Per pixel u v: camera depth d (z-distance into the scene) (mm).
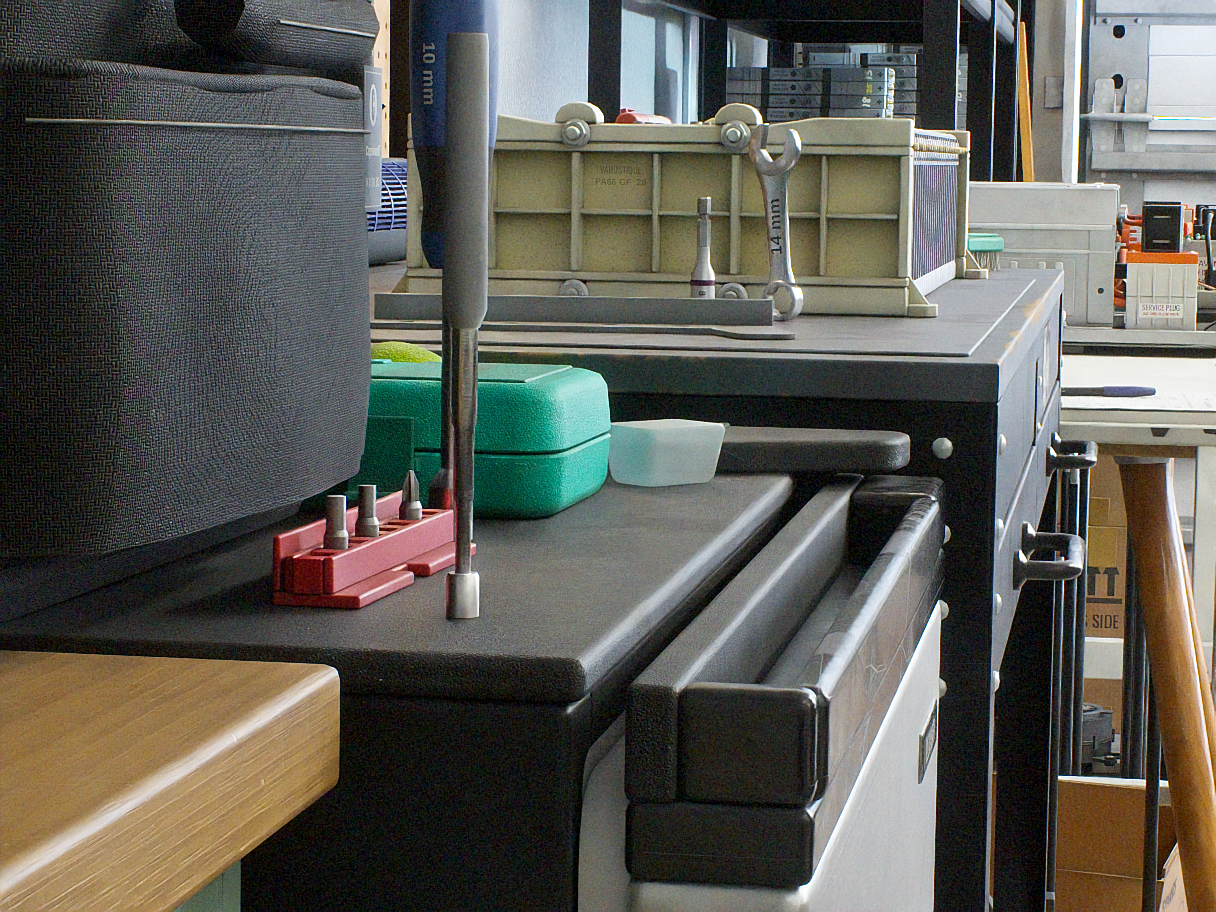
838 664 812
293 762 712
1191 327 3447
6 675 730
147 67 751
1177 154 5830
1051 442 2269
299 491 861
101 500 743
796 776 759
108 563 825
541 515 1057
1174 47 5870
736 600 912
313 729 729
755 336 1429
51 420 733
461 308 819
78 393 733
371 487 894
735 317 1498
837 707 793
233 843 665
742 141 1656
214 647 782
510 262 1709
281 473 842
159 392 757
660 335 1456
